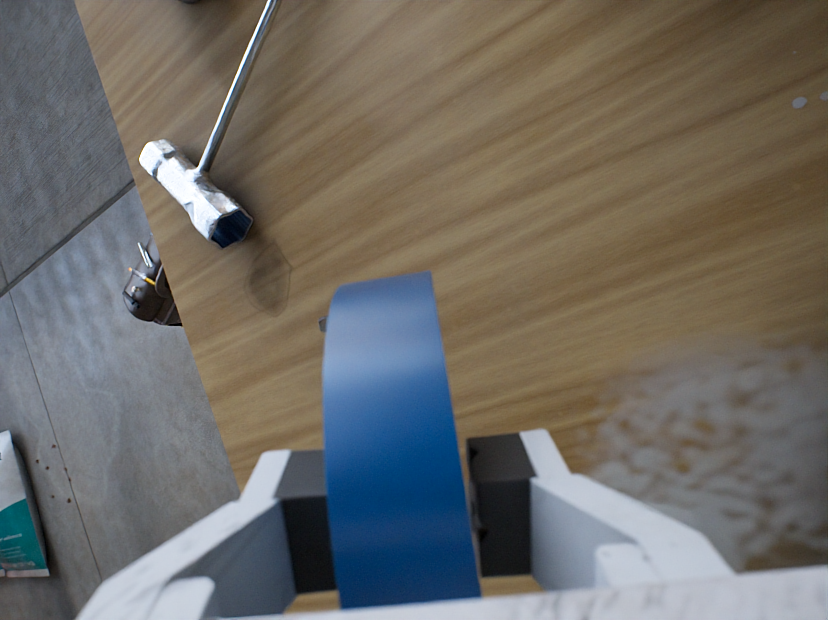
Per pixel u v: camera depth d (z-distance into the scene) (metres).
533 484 0.079
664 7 0.182
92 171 1.641
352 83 0.246
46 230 1.803
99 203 1.641
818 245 0.169
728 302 0.183
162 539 1.686
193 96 0.296
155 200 0.321
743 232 0.179
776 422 0.180
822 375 0.173
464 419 0.238
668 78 0.184
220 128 0.270
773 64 0.170
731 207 0.180
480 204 0.223
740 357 0.183
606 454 0.209
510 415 0.227
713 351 0.187
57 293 1.815
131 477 1.728
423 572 0.070
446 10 0.220
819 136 0.166
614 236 0.199
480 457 0.087
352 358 0.084
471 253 0.227
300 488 0.082
